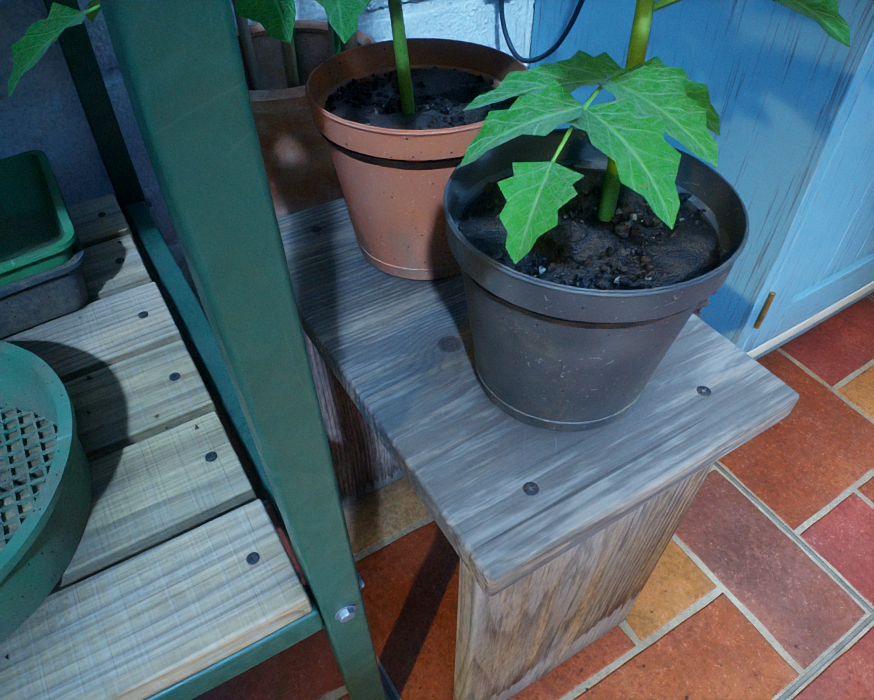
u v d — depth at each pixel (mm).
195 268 174
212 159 153
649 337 268
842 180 592
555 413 315
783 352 873
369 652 423
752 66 562
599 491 307
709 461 334
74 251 462
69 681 302
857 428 780
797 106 541
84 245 557
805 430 779
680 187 313
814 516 697
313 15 653
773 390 351
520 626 427
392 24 332
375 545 679
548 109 189
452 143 329
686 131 190
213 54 137
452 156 335
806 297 737
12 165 530
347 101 383
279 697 575
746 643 602
